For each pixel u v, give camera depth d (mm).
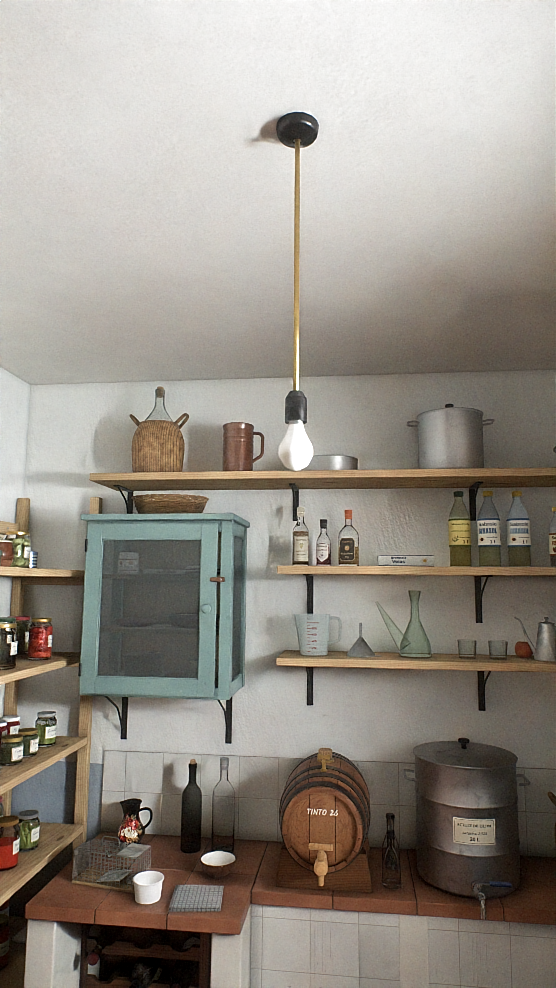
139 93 1109
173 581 2250
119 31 984
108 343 2274
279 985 1966
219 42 1002
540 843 2277
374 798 2364
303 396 1102
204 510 2598
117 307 1975
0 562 2198
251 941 1993
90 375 2630
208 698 2188
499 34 983
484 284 1802
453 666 2154
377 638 2448
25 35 993
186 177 1338
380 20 961
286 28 976
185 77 1073
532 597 2401
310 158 1274
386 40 996
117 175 1333
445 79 1072
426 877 2054
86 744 2471
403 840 2332
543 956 1891
